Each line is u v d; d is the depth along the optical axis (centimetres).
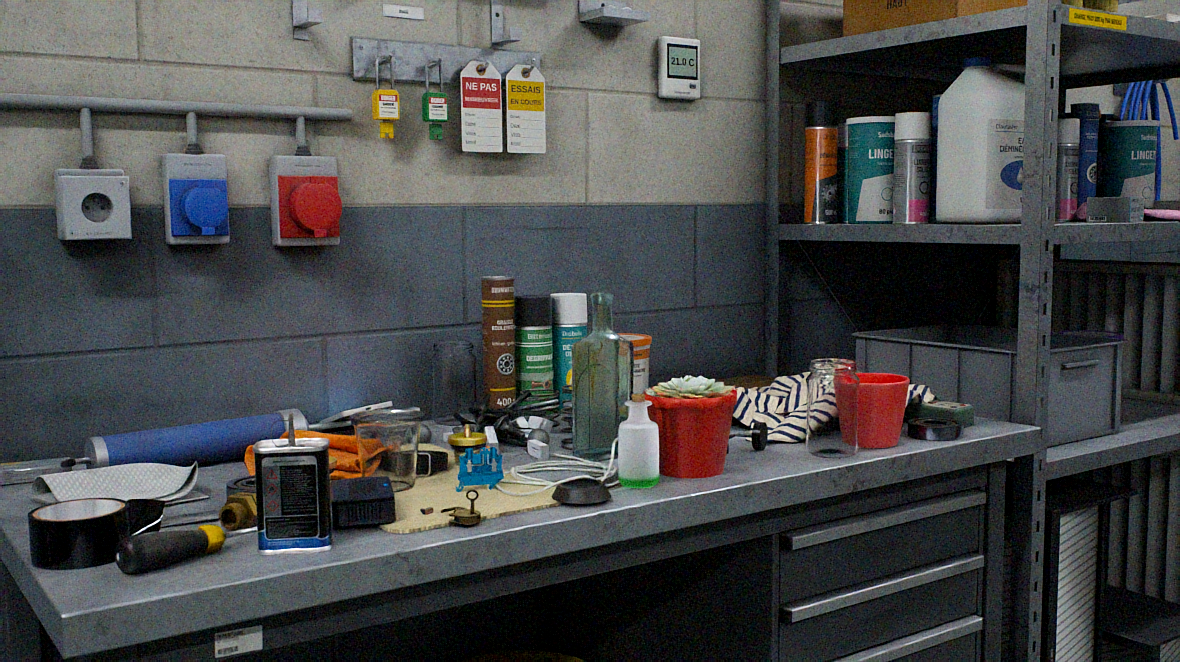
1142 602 236.8
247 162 168.9
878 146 214.2
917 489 168.5
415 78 182.3
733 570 159.3
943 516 172.5
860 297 246.6
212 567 110.8
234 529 123.4
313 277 176.1
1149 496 241.0
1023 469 183.5
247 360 171.3
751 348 229.6
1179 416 223.7
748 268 227.4
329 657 182.8
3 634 153.6
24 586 114.0
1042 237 178.5
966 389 200.9
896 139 207.8
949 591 174.8
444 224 188.2
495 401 185.2
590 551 135.1
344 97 176.6
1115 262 254.7
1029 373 181.4
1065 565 199.0
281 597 109.0
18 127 151.3
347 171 177.9
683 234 217.2
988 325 272.8
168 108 159.8
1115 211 203.0
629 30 206.2
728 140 221.7
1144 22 190.3
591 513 129.4
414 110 183.5
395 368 185.3
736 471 149.4
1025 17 178.0
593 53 202.2
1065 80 275.6
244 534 119.0
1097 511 211.0
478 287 192.8
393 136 178.6
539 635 205.8
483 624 198.8
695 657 167.6
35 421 155.4
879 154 214.3
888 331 226.5
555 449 164.4
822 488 150.4
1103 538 211.6
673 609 171.2
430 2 183.6
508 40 186.7
